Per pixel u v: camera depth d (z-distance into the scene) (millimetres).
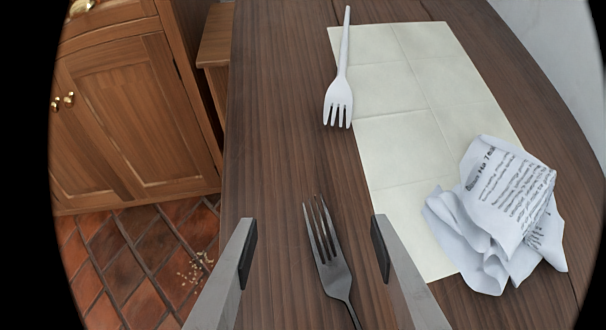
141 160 803
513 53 382
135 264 926
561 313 189
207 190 986
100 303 830
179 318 857
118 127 694
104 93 611
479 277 205
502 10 520
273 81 309
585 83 354
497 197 204
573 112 385
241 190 234
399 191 244
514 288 202
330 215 228
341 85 300
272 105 289
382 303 194
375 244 132
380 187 245
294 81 311
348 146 267
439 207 215
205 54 612
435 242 221
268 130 271
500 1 522
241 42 344
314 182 243
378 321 187
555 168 271
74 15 436
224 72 653
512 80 346
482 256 215
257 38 350
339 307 191
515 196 194
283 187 238
